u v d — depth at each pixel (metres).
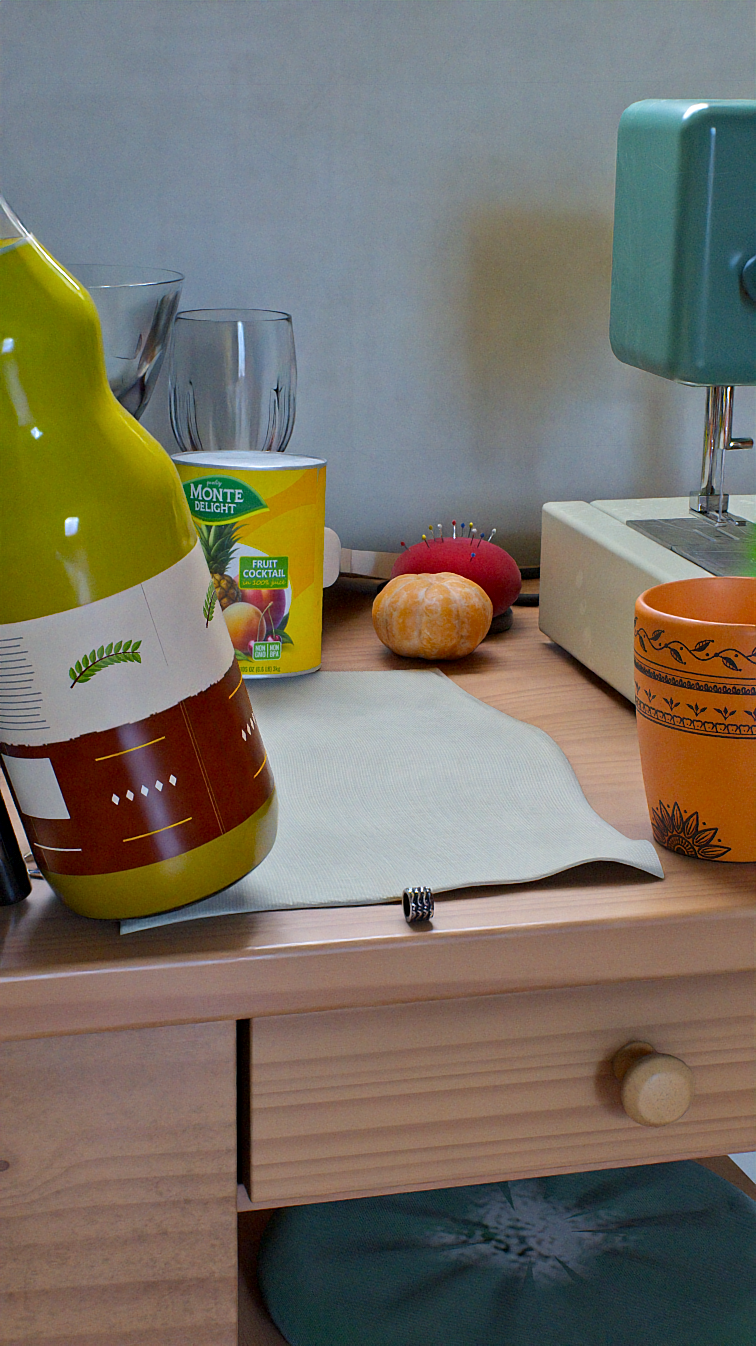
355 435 1.250
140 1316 0.776
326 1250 1.049
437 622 1.052
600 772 0.910
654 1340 0.978
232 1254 0.779
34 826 0.727
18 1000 0.704
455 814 0.853
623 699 1.017
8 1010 0.704
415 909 0.741
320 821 0.842
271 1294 1.030
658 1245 1.060
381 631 1.073
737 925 0.765
